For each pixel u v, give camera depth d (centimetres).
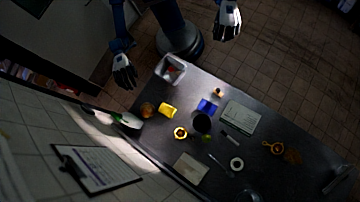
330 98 155.3
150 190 63.6
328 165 75.0
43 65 145.9
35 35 119.8
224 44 204.4
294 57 177.0
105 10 172.9
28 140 39.0
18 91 56.6
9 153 28.9
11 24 93.9
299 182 78.5
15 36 102.6
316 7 179.0
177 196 72.7
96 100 238.8
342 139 141.9
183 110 106.0
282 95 173.2
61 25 138.3
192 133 101.5
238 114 96.2
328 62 162.9
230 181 89.7
